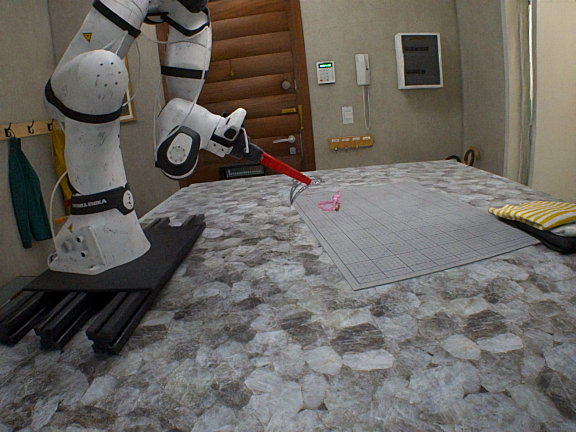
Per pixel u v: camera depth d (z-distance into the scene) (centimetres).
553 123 144.5
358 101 210.4
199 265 62.1
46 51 199.8
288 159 226.7
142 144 229.0
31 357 35.7
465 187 94.8
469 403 24.7
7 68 164.5
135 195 242.5
